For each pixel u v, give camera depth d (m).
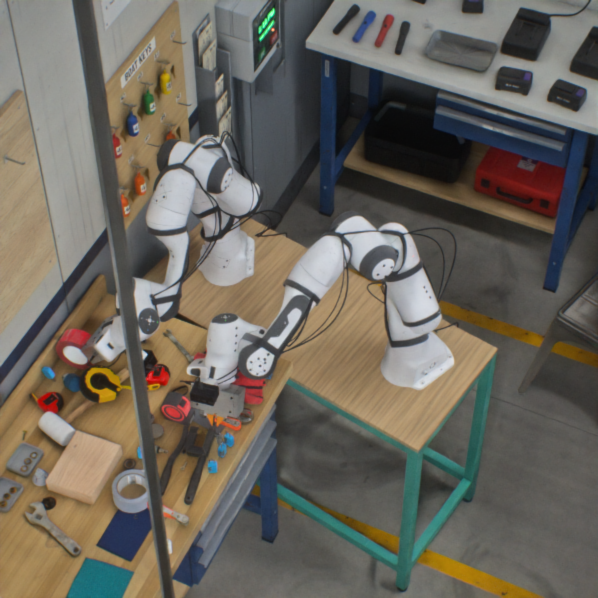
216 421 4.077
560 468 5.057
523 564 4.813
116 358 4.232
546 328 5.465
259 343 3.705
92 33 0.401
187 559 4.057
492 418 5.195
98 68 0.411
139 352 0.509
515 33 5.098
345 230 3.770
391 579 4.775
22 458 4.002
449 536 4.880
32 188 3.751
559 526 4.907
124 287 0.482
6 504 3.904
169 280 3.994
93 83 0.414
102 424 4.079
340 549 4.848
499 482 5.020
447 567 4.804
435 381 4.277
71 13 3.693
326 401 4.258
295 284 3.716
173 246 3.938
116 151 4.082
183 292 4.506
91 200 4.147
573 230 5.546
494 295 5.572
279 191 5.694
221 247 4.410
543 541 4.869
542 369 5.339
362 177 5.992
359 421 4.217
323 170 5.663
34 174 3.737
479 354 4.343
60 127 3.832
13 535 3.848
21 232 3.773
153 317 3.887
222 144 4.051
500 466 5.062
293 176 5.797
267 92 5.063
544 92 4.979
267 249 4.623
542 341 5.046
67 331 4.155
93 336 4.051
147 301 3.905
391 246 3.757
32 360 4.132
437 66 5.070
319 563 4.814
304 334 4.395
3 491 3.933
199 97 4.611
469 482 4.858
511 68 4.968
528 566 4.808
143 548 3.820
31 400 4.134
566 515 4.935
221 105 4.679
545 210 5.542
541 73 5.042
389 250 3.726
